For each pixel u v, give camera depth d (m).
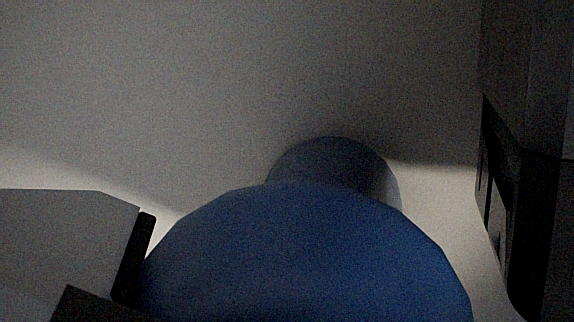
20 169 0.134
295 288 0.063
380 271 0.066
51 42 0.129
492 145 0.108
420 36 0.123
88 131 0.131
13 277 0.055
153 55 0.127
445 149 0.126
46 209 0.077
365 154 0.120
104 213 0.083
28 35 0.129
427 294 0.068
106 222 0.081
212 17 0.125
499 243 0.092
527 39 0.080
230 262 0.066
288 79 0.126
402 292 0.066
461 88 0.124
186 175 0.131
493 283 0.130
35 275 0.057
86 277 0.066
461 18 0.121
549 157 0.079
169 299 0.066
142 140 0.130
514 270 0.083
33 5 0.128
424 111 0.125
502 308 0.130
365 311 0.063
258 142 0.129
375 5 0.122
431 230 0.129
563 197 0.078
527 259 0.082
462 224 0.128
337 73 0.125
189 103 0.128
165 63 0.127
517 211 0.082
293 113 0.127
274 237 0.067
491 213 0.099
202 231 0.072
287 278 0.064
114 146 0.131
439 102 0.124
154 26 0.126
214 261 0.066
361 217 0.071
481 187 0.110
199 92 0.128
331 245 0.067
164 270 0.070
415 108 0.125
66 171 0.133
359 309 0.063
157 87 0.128
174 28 0.126
